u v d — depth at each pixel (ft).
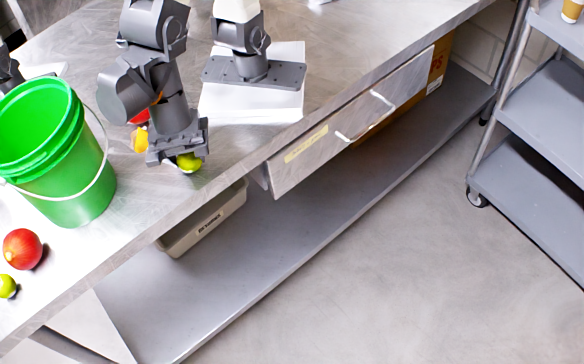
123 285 4.305
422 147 5.006
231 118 2.572
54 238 2.199
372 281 5.015
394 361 4.483
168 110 1.901
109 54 3.040
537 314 4.586
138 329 4.037
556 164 3.768
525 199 4.887
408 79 3.124
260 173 2.824
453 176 5.725
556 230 4.625
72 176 1.943
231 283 4.257
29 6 5.821
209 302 4.160
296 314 4.864
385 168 4.880
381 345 4.594
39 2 5.911
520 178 5.053
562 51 4.412
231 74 2.657
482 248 5.121
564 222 4.669
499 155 5.263
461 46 5.920
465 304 4.759
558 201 4.831
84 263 2.106
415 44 2.889
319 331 4.736
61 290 2.027
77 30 3.288
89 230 2.214
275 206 4.709
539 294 4.717
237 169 2.427
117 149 2.511
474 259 5.053
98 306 5.037
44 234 2.217
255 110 2.520
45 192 1.893
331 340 4.670
